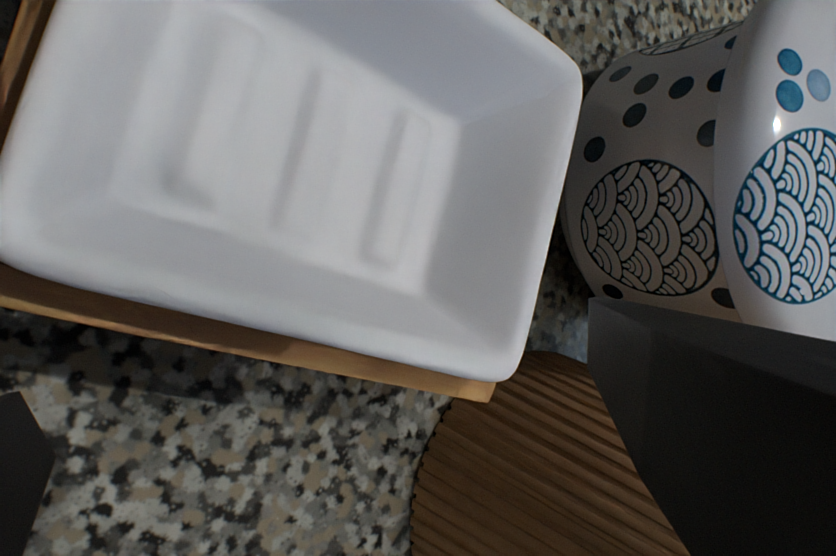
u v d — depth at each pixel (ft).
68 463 0.455
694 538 0.180
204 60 0.421
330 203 0.484
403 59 0.486
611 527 0.483
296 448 0.561
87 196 0.357
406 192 0.514
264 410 0.541
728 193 0.489
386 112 0.509
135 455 0.483
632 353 0.194
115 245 0.336
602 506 0.497
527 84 0.512
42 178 0.306
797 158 0.478
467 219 0.529
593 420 0.566
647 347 0.181
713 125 0.524
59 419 0.451
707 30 0.616
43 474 0.224
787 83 0.477
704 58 0.562
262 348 0.413
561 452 0.552
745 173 0.478
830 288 0.515
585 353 0.784
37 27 0.327
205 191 0.423
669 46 0.628
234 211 0.443
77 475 0.459
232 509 0.530
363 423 0.600
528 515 0.535
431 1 0.439
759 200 0.478
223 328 0.398
